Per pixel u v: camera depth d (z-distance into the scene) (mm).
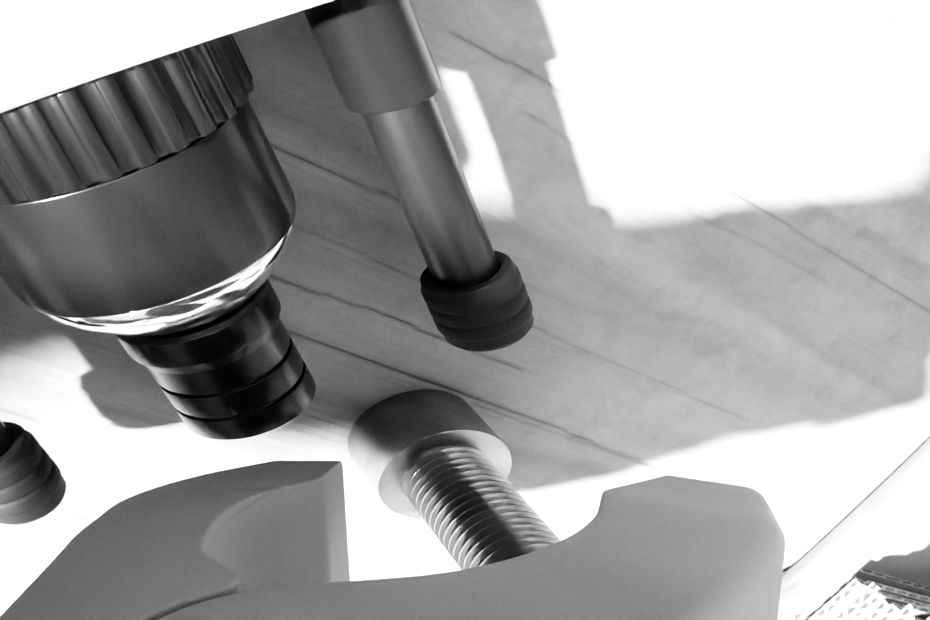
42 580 140
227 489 182
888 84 284
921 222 314
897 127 292
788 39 266
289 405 221
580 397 303
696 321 303
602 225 276
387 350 274
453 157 213
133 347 208
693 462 333
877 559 397
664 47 256
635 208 277
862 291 320
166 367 208
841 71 277
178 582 140
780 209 293
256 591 138
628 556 148
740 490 195
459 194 217
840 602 382
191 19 157
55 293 185
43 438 255
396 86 198
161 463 269
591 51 251
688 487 195
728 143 276
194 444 270
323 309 262
